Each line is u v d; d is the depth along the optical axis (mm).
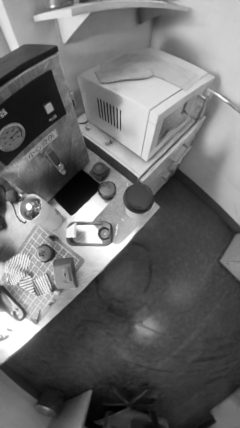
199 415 756
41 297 530
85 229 598
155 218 1480
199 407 831
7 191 584
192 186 1470
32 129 322
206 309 1254
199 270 1354
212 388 937
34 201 469
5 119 245
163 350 1161
